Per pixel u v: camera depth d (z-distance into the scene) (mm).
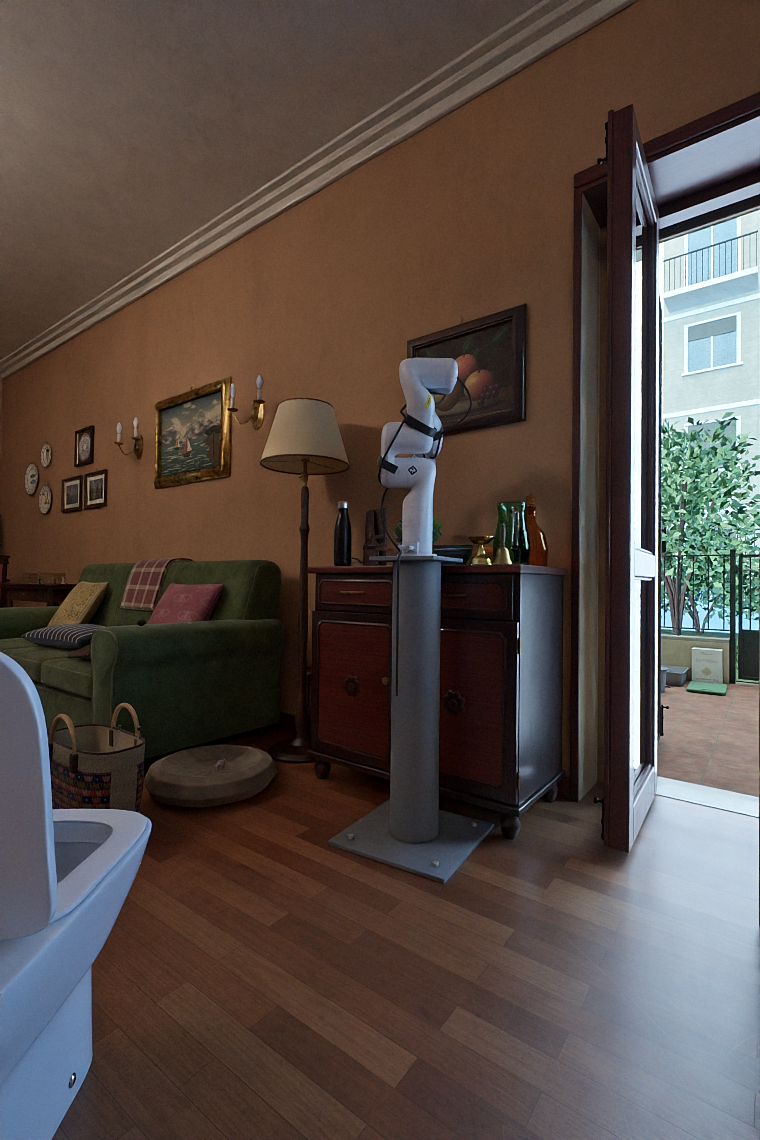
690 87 1747
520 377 2054
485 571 1653
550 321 2015
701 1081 838
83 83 2298
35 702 603
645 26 1834
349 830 1646
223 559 3194
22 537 5072
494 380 2141
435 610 1602
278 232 2956
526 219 2081
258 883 1373
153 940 1151
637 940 1170
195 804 1788
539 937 1176
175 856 1502
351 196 2634
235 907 1271
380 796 1942
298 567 2806
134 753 1624
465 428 2200
